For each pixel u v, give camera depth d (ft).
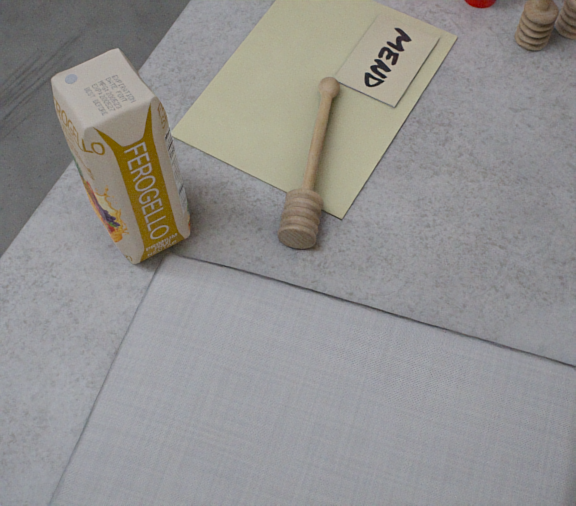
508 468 1.310
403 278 1.485
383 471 1.310
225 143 1.612
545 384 1.379
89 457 1.313
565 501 1.287
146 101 1.228
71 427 1.350
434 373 1.388
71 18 5.511
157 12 5.545
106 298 1.459
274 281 1.468
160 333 1.410
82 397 1.374
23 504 1.292
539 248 1.517
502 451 1.322
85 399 1.373
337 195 1.560
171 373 1.373
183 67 1.704
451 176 1.588
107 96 1.237
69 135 1.291
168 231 1.432
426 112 1.658
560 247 1.519
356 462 1.316
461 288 1.477
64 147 5.026
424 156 1.609
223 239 1.517
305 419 1.347
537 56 1.730
